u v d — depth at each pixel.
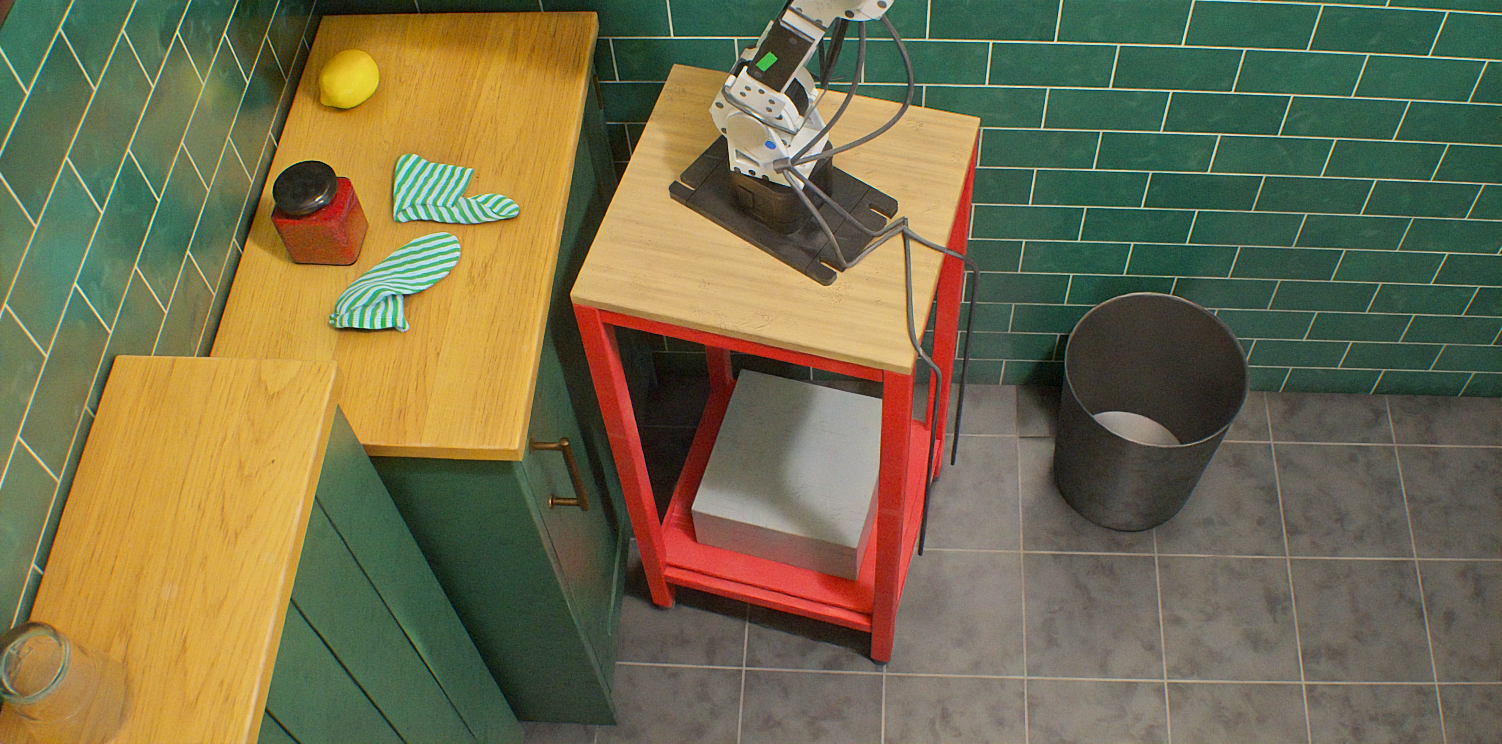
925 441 2.067
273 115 1.560
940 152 1.530
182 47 1.336
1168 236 1.946
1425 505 2.125
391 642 1.428
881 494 1.614
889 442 1.514
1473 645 1.997
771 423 1.980
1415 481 2.149
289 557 1.115
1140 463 1.934
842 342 1.404
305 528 1.147
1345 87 1.681
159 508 1.142
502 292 1.439
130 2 1.230
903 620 2.078
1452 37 1.596
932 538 2.148
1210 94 1.712
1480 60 1.621
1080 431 1.973
